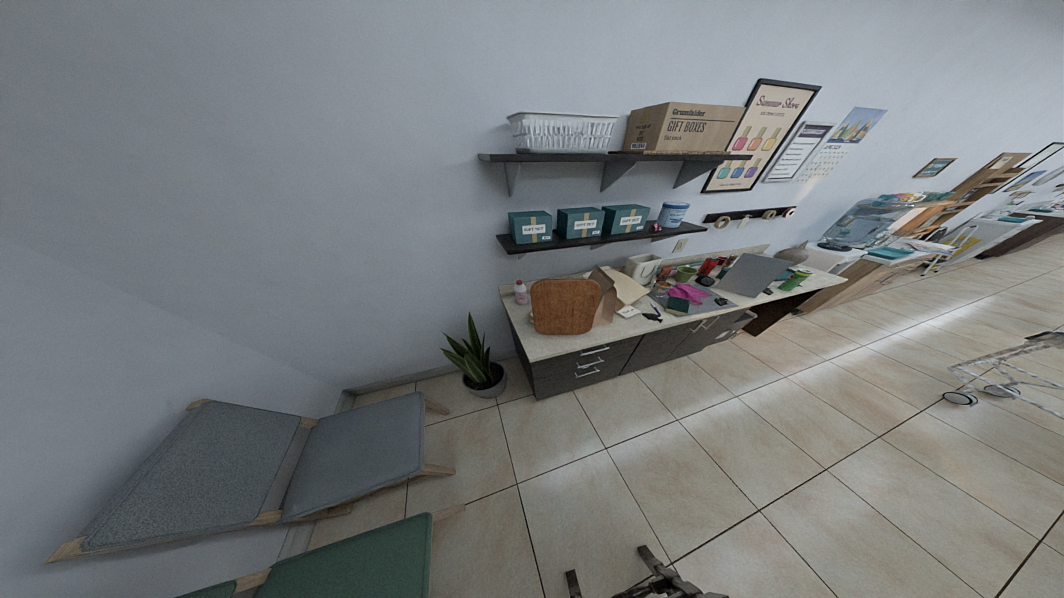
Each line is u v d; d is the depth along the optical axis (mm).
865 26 829
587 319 921
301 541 965
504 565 941
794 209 1476
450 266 1046
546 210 985
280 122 572
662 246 1419
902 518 1066
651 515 1072
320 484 835
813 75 905
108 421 626
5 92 439
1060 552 977
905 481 1186
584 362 1211
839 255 1700
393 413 1068
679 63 738
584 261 1300
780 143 1094
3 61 417
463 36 560
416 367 1574
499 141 745
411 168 726
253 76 510
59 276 628
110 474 603
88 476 573
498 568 934
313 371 1285
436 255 982
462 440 1348
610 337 1006
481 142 732
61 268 636
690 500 1119
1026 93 1405
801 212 1620
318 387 1326
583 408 1519
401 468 885
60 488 536
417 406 1103
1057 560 957
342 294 982
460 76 609
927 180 1844
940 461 1264
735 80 829
